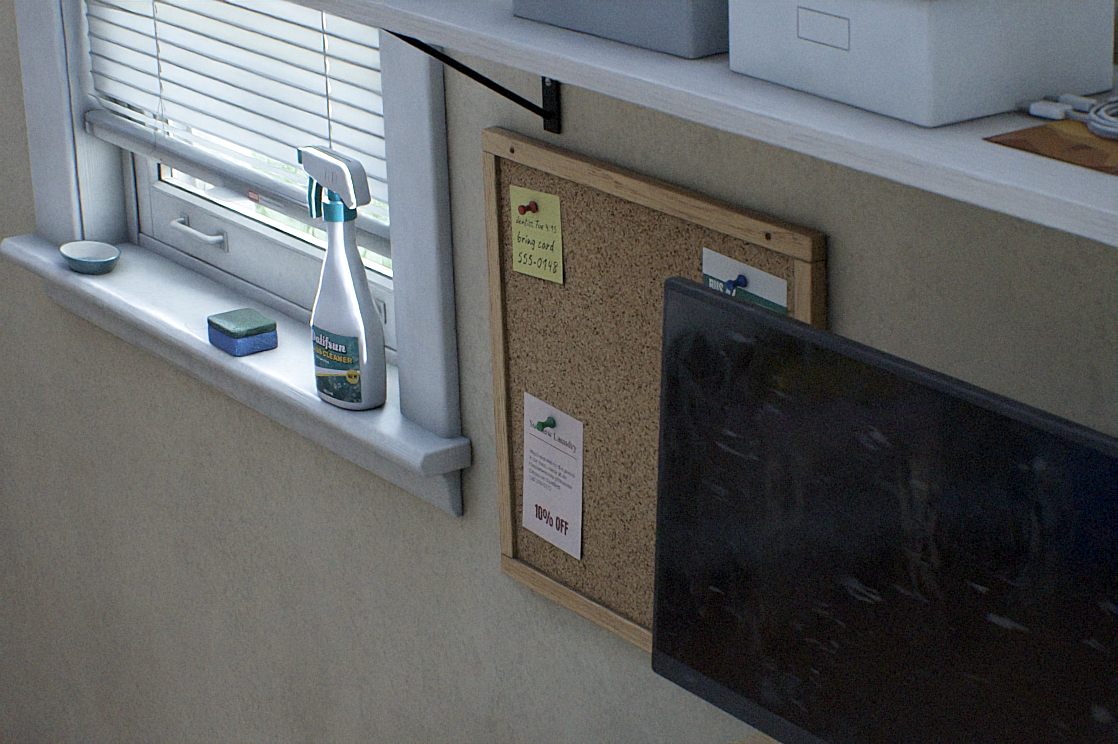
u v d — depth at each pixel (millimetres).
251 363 2880
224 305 3067
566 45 1960
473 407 2633
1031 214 1580
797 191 2161
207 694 3274
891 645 1840
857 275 2123
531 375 2513
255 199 2927
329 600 2964
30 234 3357
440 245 2592
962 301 2030
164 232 3240
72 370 3396
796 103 1780
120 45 3143
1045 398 1980
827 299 2159
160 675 3376
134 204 3279
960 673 1787
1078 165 1618
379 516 2833
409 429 2680
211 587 3202
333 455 2886
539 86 2424
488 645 2707
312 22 2779
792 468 1898
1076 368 1947
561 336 2458
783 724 1949
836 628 1884
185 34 3010
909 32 1703
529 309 2492
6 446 3627
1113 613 1666
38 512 3586
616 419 2414
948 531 1777
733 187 2227
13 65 3345
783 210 2180
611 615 2478
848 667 1880
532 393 2518
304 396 2789
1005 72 1728
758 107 1774
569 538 2513
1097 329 1922
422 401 2672
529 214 2457
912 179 1657
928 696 1817
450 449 2634
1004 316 1997
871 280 2110
